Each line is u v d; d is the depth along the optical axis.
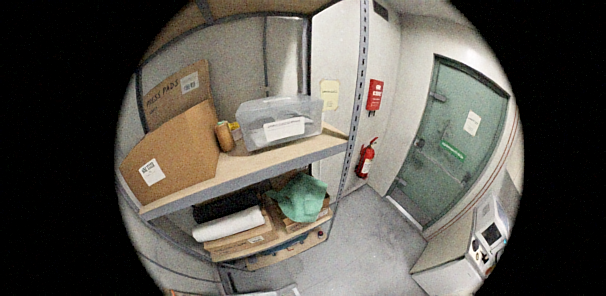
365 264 1.004
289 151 0.378
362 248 1.169
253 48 0.377
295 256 1.098
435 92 0.759
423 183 1.193
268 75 0.506
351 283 0.838
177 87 0.204
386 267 0.928
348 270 0.967
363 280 0.849
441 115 0.796
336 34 0.503
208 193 0.247
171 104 0.218
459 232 0.517
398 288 0.665
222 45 0.279
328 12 0.376
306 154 0.372
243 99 0.509
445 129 0.775
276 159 0.345
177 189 0.201
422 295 0.443
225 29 0.227
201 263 0.557
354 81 0.787
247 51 0.372
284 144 0.411
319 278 0.902
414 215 1.372
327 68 0.636
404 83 0.951
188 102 0.275
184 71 0.190
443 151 0.883
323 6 0.250
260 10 0.220
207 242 0.400
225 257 0.487
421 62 0.668
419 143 1.096
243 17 0.215
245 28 0.281
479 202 0.427
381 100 1.062
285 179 0.772
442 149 0.890
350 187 1.758
